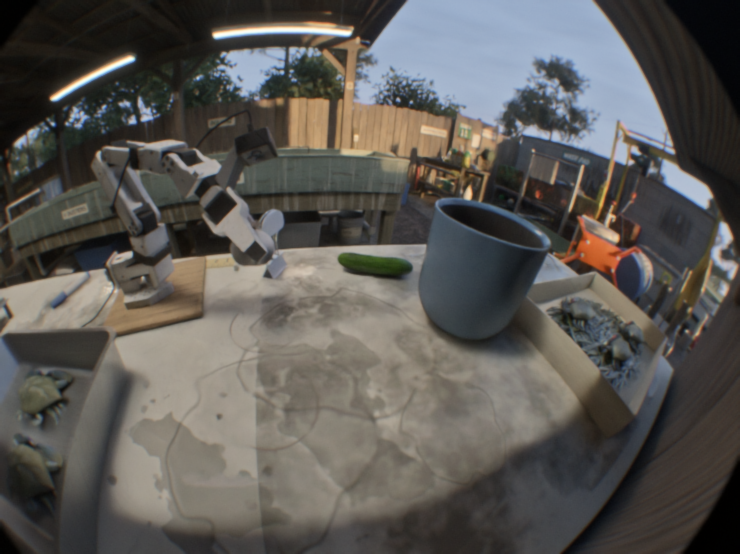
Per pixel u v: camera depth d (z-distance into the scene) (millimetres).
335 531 132
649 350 275
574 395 230
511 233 315
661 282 1536
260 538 119
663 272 1513
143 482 126
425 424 219
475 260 235
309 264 460
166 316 295
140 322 277
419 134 4225
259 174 1362
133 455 143
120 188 224
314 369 269
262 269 435
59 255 1497
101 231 1210
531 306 316
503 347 310
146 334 274
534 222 2140
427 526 135
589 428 185
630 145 1899
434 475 174
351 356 289
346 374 267
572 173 3414
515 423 211
